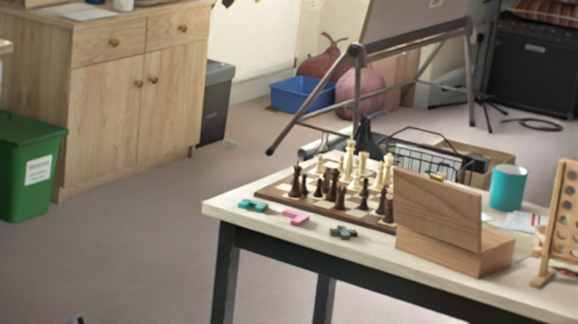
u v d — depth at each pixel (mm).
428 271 2781
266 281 4594
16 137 4761
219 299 3110
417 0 6031
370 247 2878
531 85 7129
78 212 5035
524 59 7115
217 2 6228
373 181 3272
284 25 6789
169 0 5409
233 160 5843
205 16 5585
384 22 5828
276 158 5935
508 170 3241
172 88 5509
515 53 7131
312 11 7183
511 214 3175
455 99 7284
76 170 5099
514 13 7237
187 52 5538
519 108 7246
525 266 2868
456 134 6620
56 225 4883
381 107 6734
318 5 7140
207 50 5661
